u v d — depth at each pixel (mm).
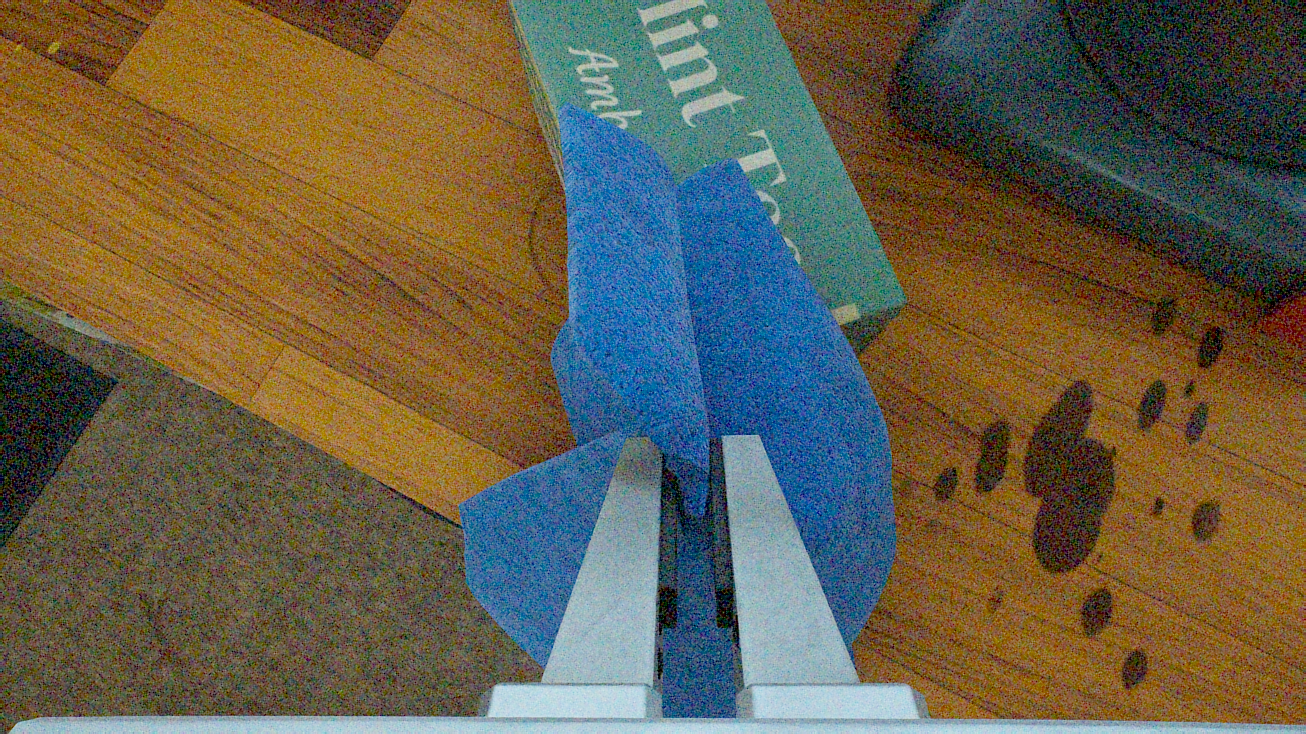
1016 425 258
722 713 161
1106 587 246
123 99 299
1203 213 236
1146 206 243
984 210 276
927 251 273
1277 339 262
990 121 248
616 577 99
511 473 261
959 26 248
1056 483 253
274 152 291
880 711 75
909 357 265
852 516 158
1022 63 244
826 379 163
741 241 174
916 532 252
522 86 294
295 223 284
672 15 213
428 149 289
